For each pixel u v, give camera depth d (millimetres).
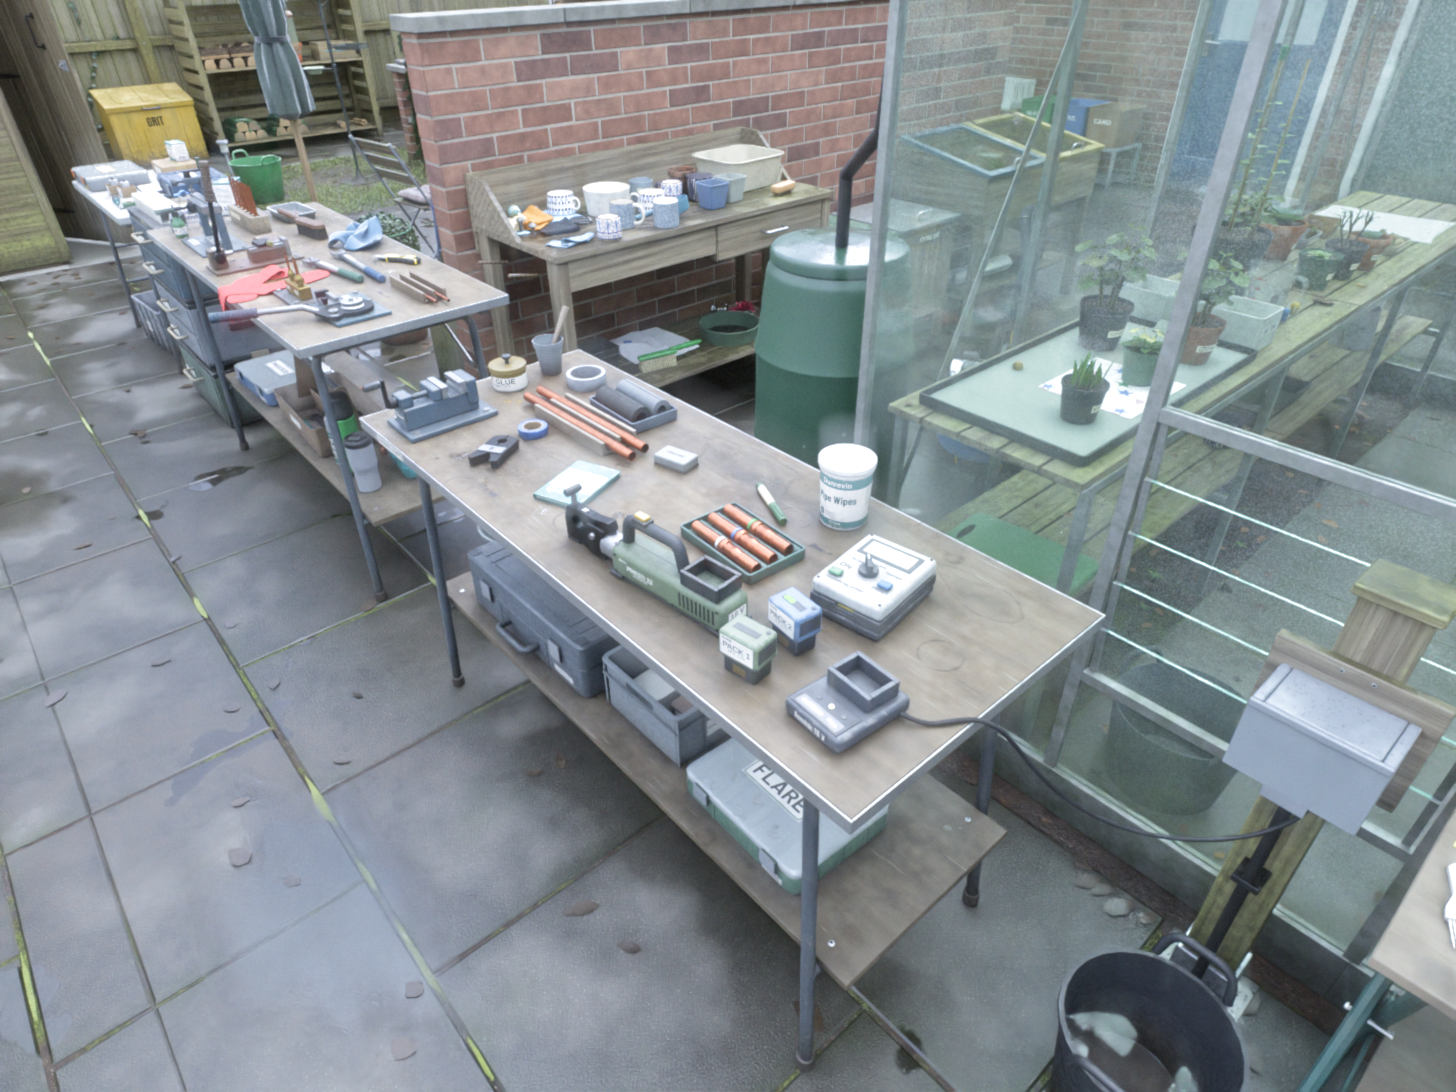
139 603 2758
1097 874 1922
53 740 2286
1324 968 1665
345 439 2632
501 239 3028
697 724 1774
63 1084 1593
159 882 1935
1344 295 2598
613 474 1762
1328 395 3052
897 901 1541
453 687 2430
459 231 3183
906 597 1364
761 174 3503
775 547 1537
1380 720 1191
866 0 3971
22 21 5318
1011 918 1839
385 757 2228
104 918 1864
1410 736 1167
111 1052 1638
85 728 2320
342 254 2796
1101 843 1976
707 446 1877
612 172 3419
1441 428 3602
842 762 1154
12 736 2300
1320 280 2606
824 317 2088
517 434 1934
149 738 2288
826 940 1483
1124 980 1533
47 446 3637
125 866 1970
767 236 3389
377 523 2584
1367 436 3556
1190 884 1830
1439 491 3200
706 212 3245
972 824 1673
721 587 1324
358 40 8865
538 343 2186
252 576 2868
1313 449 3469
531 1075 1596
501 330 3318
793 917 1519
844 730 1158
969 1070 1594
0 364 4361
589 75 3259
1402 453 3435
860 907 1533
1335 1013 1670
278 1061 1621
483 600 2211
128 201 3923
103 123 8197
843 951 1467
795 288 2092
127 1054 1635
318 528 3099
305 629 2643
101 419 3842
